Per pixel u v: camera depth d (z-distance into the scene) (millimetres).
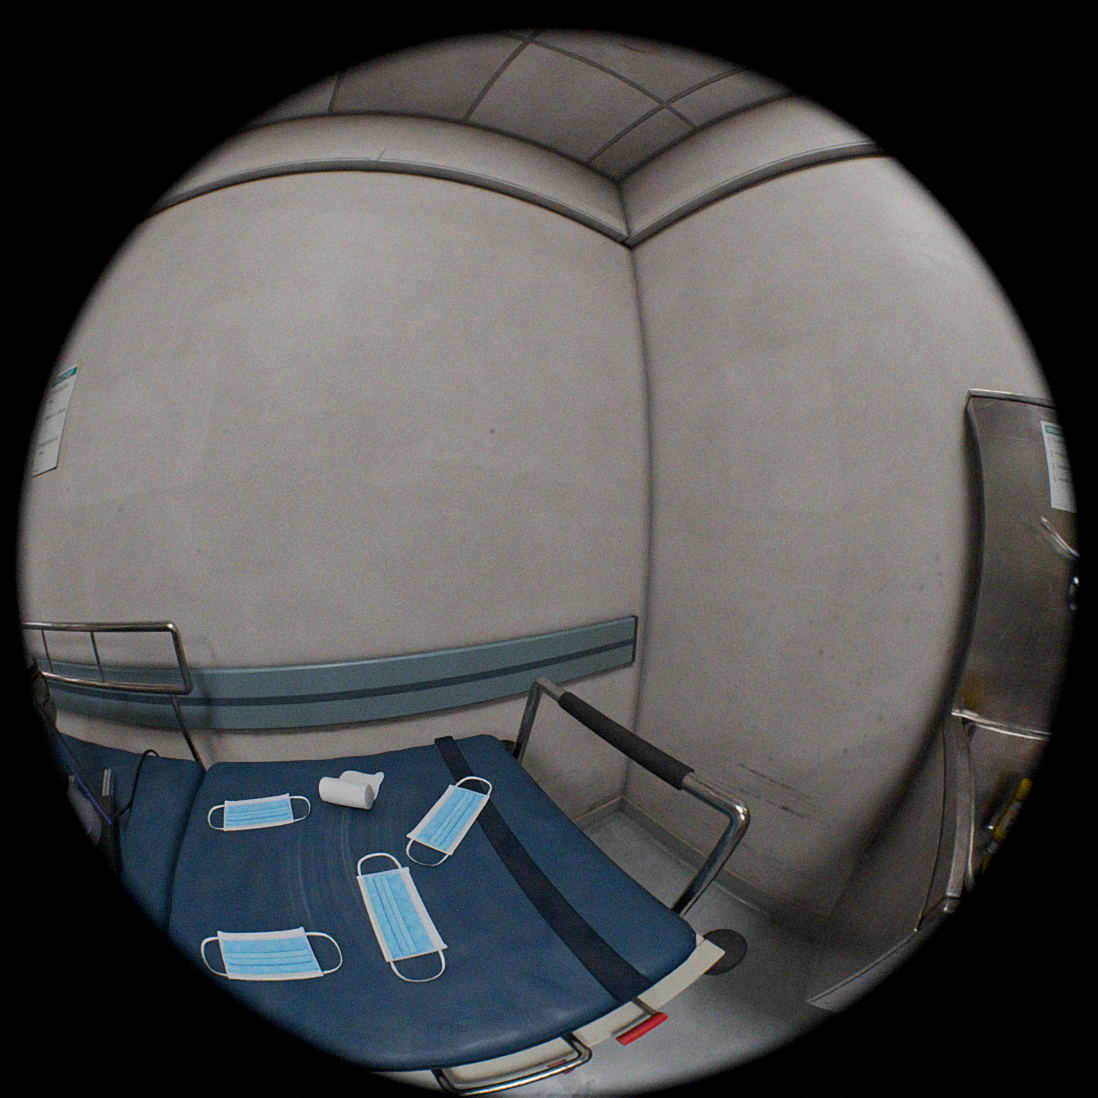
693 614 913
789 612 655
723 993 238
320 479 564
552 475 843
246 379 429
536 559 845
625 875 289
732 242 566
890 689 408
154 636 352
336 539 598
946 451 275
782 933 378
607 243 849
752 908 538
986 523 187
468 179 535
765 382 639
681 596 949
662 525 999
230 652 476
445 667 727
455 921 210
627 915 223
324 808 341
